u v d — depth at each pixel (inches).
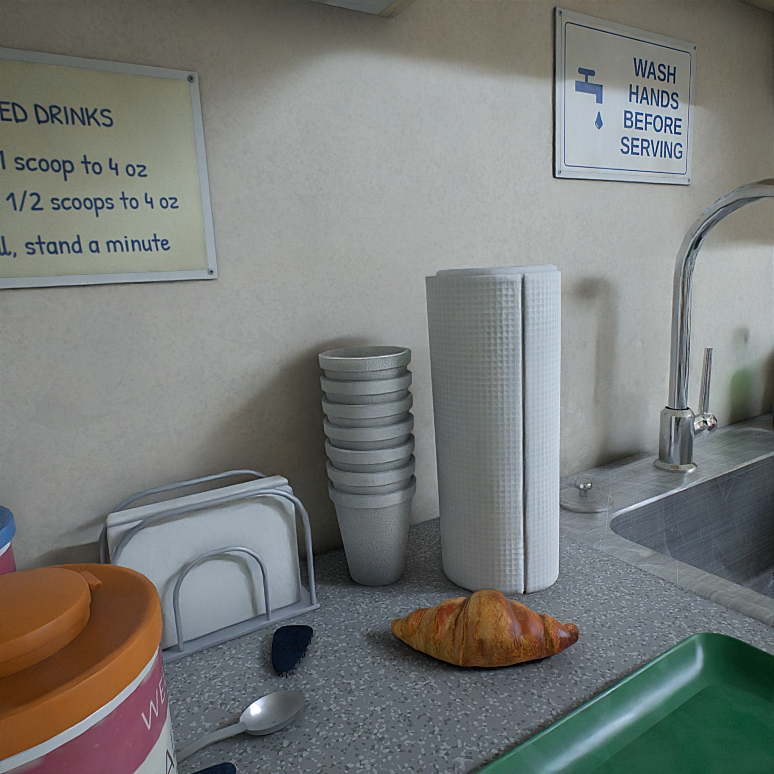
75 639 7.85
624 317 32.15
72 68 17.21
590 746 13.35
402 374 20.14
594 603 19.49
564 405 30.53
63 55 17.08
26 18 16.63
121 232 18.45
